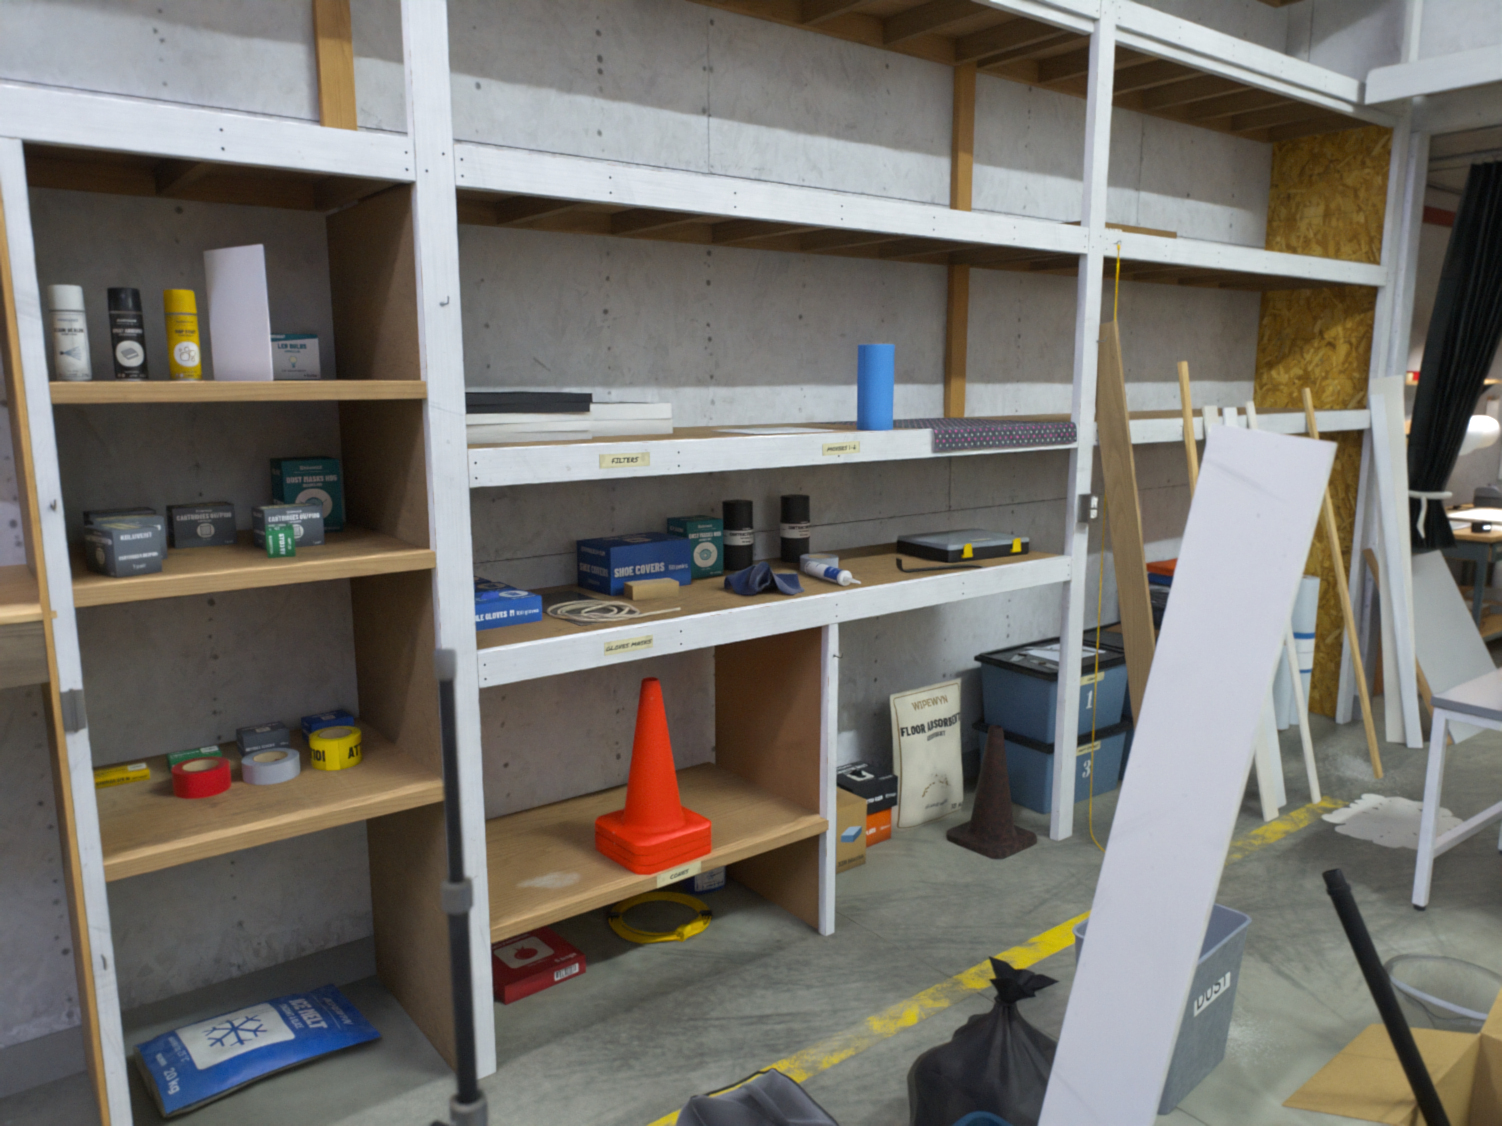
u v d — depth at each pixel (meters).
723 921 3.606
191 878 2.930
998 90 4.385
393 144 2.347
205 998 2.997
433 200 2.414
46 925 2.736
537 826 3.388
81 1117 2.657
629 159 3.426
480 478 2.574
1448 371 5.427
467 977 1.235
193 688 2.867
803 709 3.488
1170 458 5.501
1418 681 5.339
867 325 4.133
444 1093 2.744
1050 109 4.590
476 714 2.651
